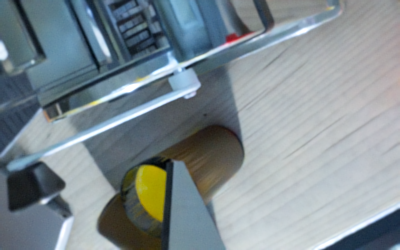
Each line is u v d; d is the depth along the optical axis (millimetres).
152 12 343
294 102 502
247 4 303
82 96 268
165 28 259
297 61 488
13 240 744
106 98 264
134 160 618
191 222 119
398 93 455
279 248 562
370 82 463
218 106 542
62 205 701
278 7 338
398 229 538
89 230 692
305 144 510
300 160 518
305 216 535
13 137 621
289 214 543
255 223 566
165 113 576
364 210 503
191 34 264
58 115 283
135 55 364
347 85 473
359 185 497
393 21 438
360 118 477
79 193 679
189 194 130
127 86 260
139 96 585
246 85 520
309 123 501
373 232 1165
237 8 291
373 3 441
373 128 474
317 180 516
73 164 667
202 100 549
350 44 460
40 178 332
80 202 683
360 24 451
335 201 514
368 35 451
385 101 462
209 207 588
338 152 497
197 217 121
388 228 1145
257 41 450
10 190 333
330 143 498
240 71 518
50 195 331
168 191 132
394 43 443
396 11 435
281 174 533
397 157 472
